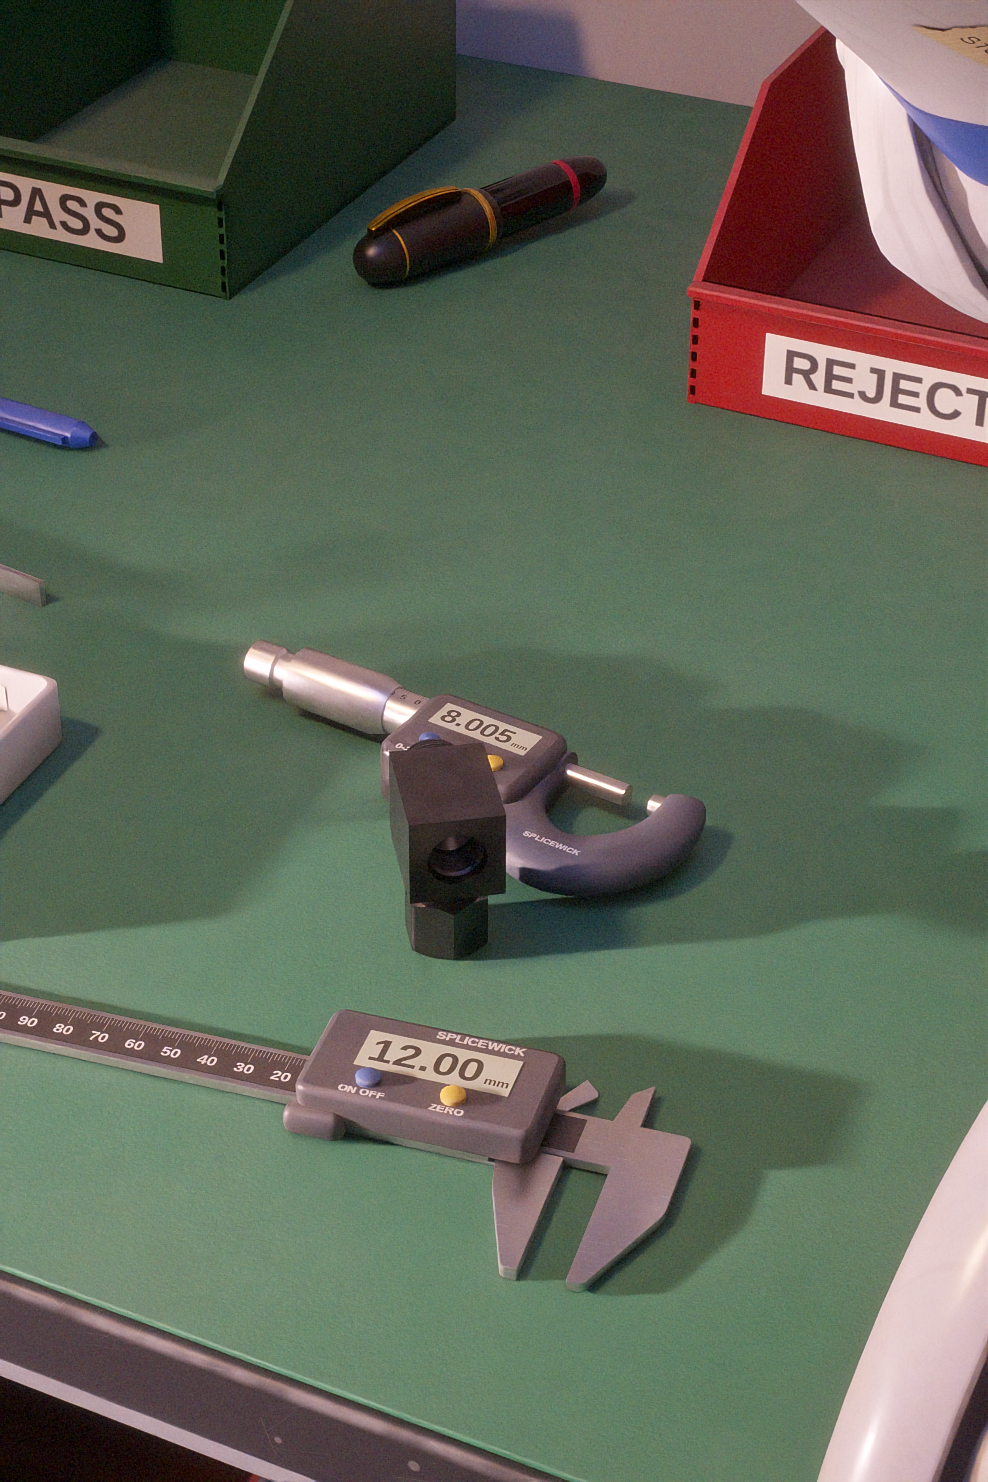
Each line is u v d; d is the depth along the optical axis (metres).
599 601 0.908
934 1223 0.269
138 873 0.789
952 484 0.972
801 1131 0.703
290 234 1.120
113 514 0.952
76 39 1.215
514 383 1.032
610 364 1.045
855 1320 0.651
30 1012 0.733
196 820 0.809
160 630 0.893
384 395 1.024
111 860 0.794
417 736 0.809
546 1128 0.693
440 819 0.722
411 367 1.042
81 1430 1.077
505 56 1.307
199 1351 0.645
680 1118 0.707
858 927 0.770
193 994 0.746
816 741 0.844
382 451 0.989
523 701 0.860
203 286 1.089
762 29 1.244
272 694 0.863
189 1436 0.703
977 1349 0.259
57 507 0.956
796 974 0.754
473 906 0.751
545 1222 0.676
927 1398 0.259
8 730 0.808
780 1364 0.639
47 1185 0.686
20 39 1.176
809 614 0.902
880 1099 0.713
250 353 1.051
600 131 1.226
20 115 1.190
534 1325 0.649
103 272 1.107
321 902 0.778
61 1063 0.723
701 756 0.837
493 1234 0.673
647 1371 0.638
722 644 0.887
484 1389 0.633
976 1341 0.259
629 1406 0.629
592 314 1.079
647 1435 0.622
